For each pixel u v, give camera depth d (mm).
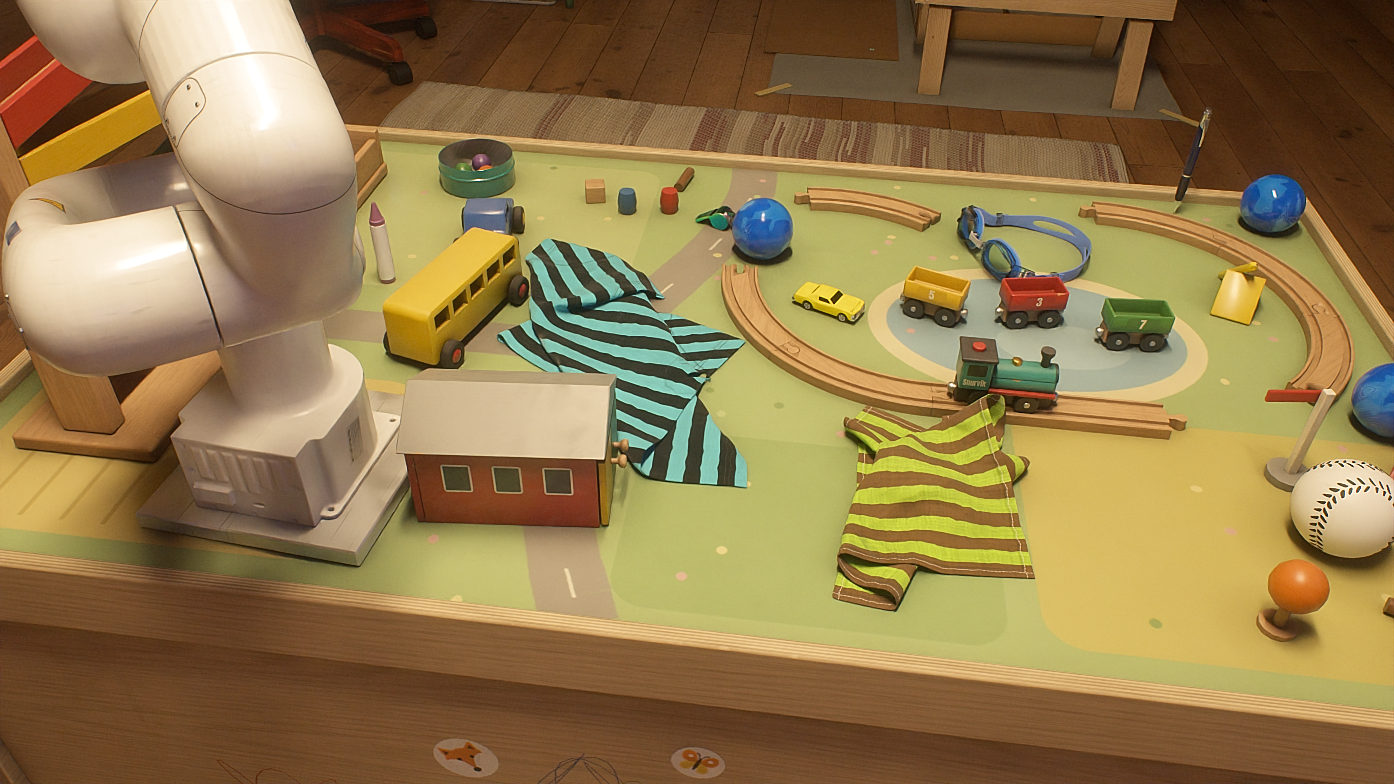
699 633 762
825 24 3319
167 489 864
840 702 774
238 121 477
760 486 905
